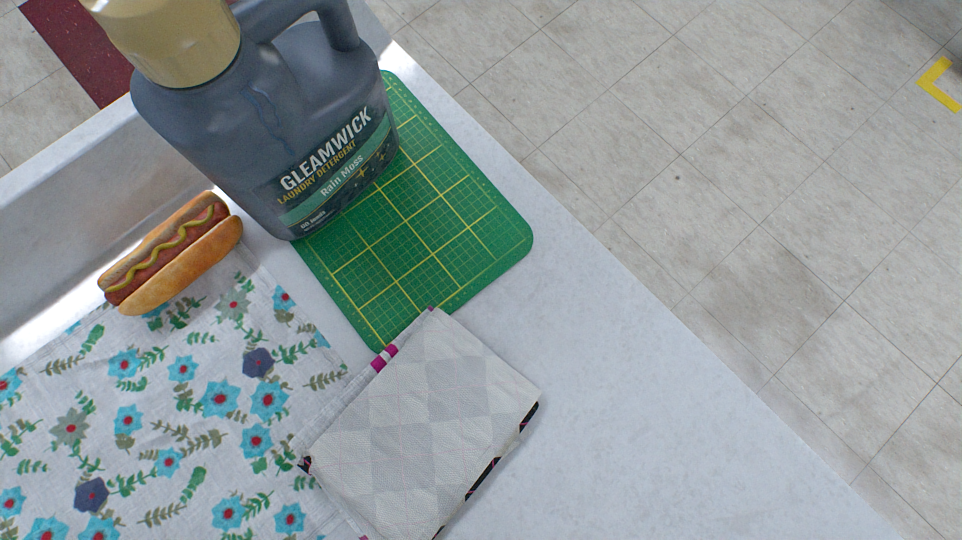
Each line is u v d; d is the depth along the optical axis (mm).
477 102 1535
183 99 335
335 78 424
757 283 1386
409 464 470
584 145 1497
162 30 284
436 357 494
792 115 1522
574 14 1618
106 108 501
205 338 521
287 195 453
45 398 505
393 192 561
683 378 511
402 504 462
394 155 556
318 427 490
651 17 1615
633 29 1603
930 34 1597
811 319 1360
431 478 467
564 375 511
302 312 528
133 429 497
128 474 487
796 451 492
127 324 525
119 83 1554
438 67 1567
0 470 488
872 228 1428
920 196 1453
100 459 490
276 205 457
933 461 1266
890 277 1390
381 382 485
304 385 508
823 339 1346
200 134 347
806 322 1358
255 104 353
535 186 566
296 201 469
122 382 509
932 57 1575
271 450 492
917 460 1266
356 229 550
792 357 1334
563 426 499
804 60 1572
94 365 514
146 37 285
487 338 521
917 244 1415
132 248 547
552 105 1532
